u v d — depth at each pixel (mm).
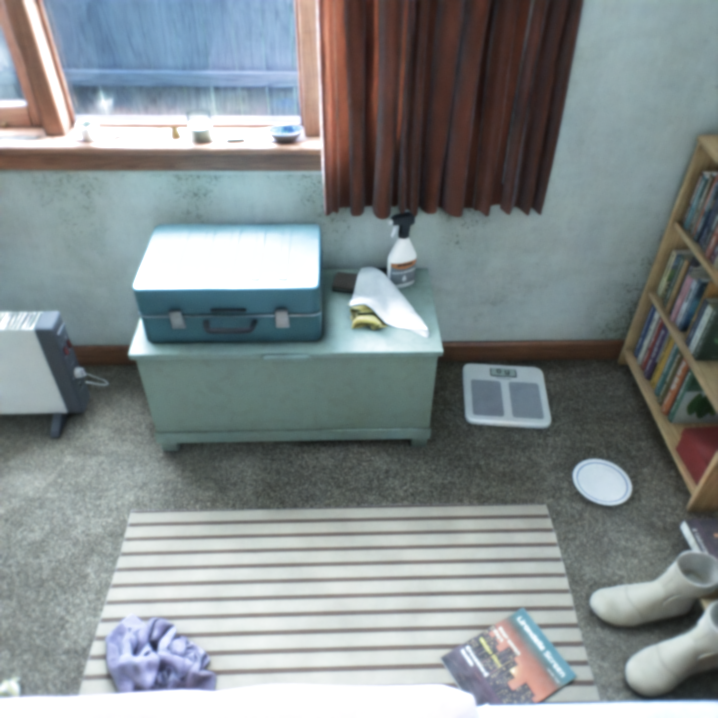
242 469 2235
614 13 1833
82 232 2225
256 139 2047
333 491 2174
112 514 2099
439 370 2604
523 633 1824
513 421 2371
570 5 1715
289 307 1929
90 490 2165
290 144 2025
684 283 2188
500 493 2178
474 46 1728
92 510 2109
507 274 2394
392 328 2076
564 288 2444
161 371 2038
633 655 1785
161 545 2013
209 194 2148
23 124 2071
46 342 2126
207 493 2161
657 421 2327
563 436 2363
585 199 2205
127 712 1154
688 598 1819
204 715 1151
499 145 1923
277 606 1876
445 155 1989
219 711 1154
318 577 1942
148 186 2123
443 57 1763
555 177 2149
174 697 1186
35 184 2108
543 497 2169
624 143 2081
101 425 2371
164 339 1994
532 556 2003
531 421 2372
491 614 1868
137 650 1761
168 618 1846
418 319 2088
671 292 2284
